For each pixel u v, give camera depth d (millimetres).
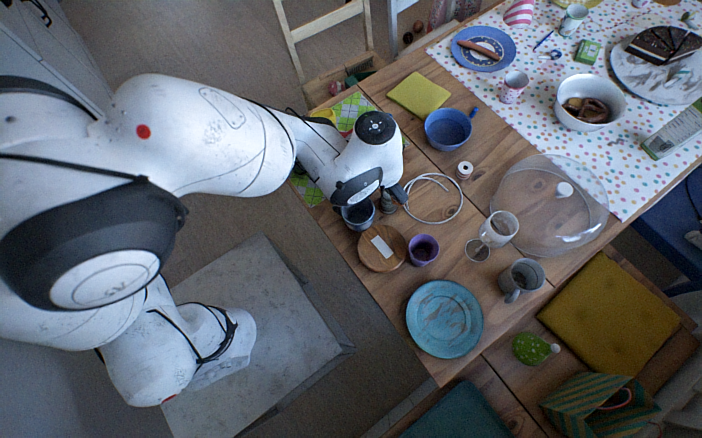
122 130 252
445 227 892
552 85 1063
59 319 304
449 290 803
